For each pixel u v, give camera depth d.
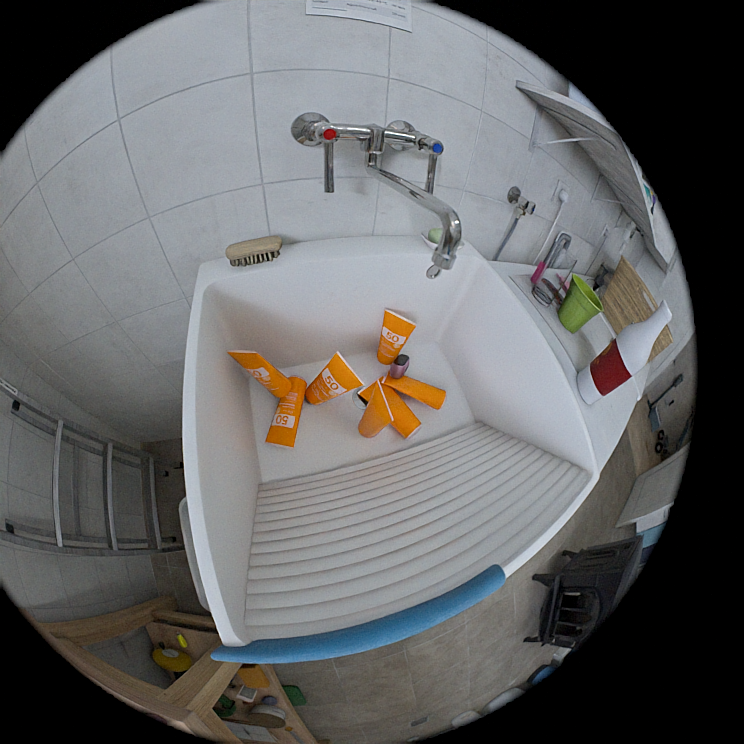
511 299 0.362
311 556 0.265
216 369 0.365
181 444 1.089
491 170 0.299
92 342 0.459
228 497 0.278
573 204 0.315
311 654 0.114
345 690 0.392
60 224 0.200
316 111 0.216
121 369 0.581
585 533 0.608
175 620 0.469
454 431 0.535
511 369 0.400
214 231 0.361
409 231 0.441
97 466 0.685
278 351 0.569
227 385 0.414
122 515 0.726
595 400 0.244
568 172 0.226
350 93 0.190
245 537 0.286
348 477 0.450
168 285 0.422
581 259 0.533
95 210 0.227
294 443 0.533
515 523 0.203
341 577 0.221
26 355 0.362
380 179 0.245
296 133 0.240
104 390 0.635
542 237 0.454
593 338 0.356
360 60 0.133
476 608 0.598
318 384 0.515
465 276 0.468
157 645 0.352
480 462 0.373
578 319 0.313
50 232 0.196
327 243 0.411
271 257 0.377
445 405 0.570
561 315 0.362
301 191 0.338
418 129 0.244
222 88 0.150
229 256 0.354
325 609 0.175
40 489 0.332
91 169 0.163
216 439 0.298
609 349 0.197
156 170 0.229
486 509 0.255
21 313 0.266
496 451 0.382
